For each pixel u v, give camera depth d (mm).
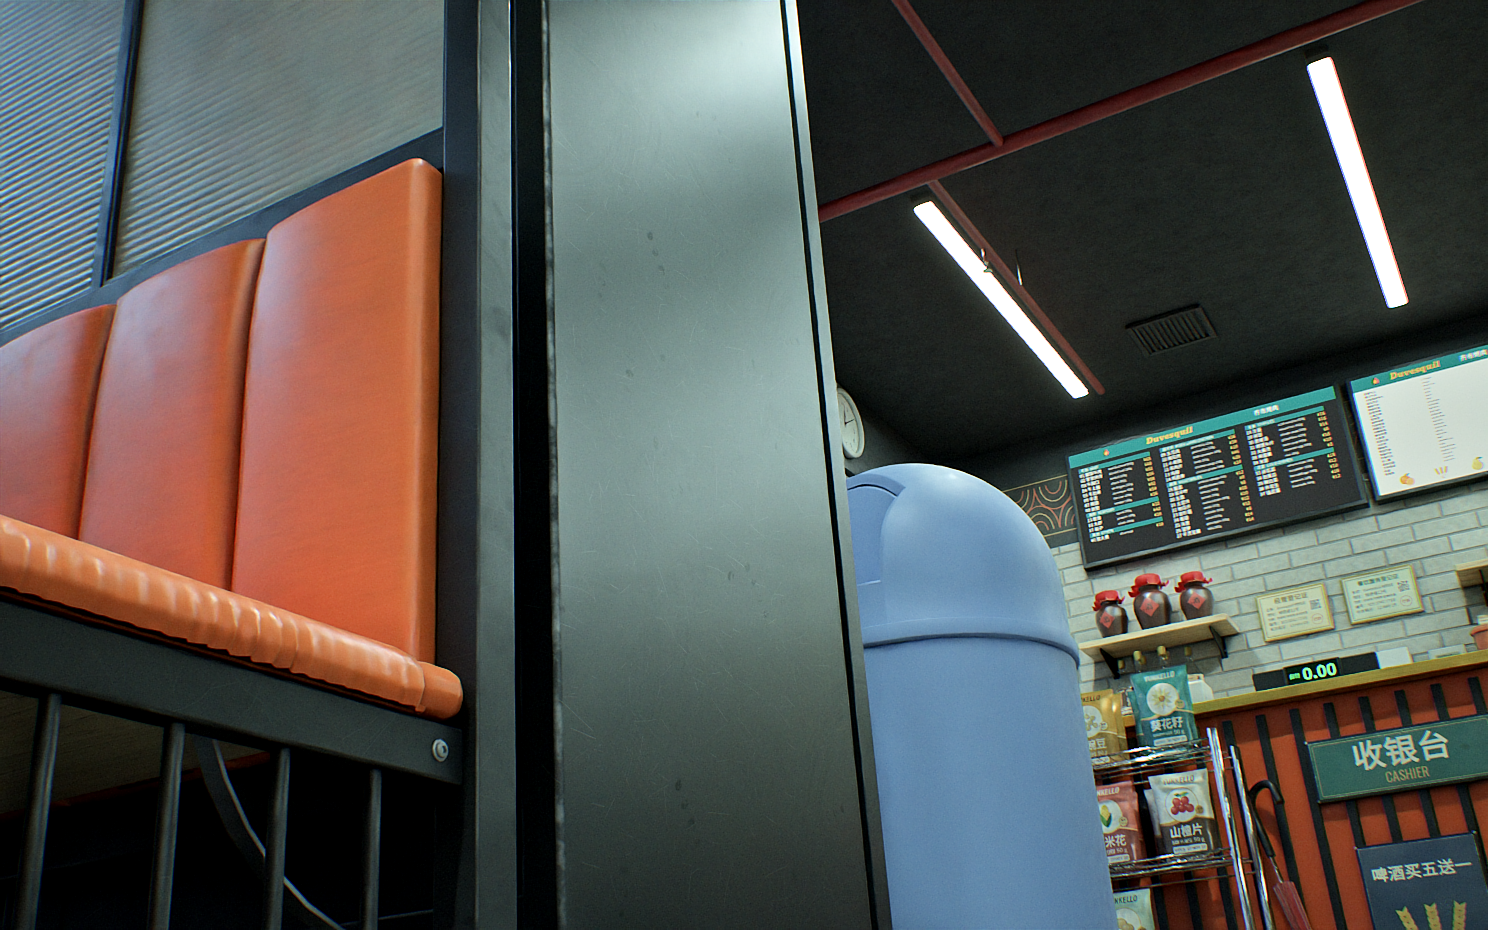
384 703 993
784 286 1769
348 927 1183
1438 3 4340
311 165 1391
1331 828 3701
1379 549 6044
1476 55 4571
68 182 1600
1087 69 4519
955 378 6363
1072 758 2041
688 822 1269
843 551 1721
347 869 1205
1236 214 5313
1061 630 2122
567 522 1222
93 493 1303
